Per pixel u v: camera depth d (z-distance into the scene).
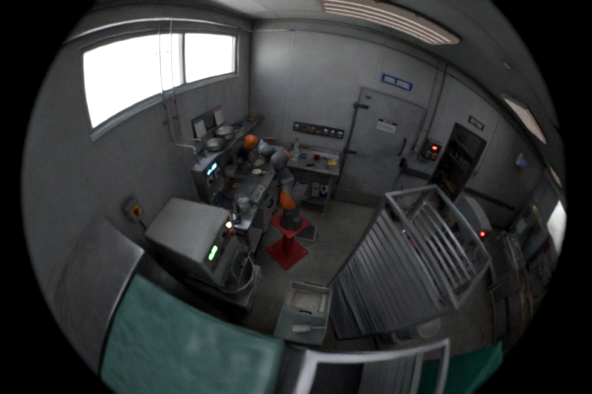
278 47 1.930
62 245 0.258
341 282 1.366
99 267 0.345
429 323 0.998
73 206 0.389
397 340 1.112
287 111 2.567
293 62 2.054
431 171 2.576
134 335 0.223
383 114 2.171
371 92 2.021
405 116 2.084
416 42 1.284
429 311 0.503
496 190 2.202
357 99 2.214
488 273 1.796
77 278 0.234
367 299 1.014
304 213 3.055
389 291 0.831
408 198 2.912
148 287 0.367
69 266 0.236
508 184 1.944
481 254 2.224
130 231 0.907
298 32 1.737
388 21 0.871
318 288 1.502
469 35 0.384
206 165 1.307
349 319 1.257
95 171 0.558
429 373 0.329
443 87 1.645
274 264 2.294
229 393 0.186
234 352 0.294
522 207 1.957
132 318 0.265
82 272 0.274
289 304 1.463
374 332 0.894
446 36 0.586
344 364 0.649
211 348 0.289
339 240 2.670
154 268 0.534
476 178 2.291
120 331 0.201
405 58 1.609
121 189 0.805
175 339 0.277
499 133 1.526
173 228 1.031
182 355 0.246
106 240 0.450
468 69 1.073
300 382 0.240
